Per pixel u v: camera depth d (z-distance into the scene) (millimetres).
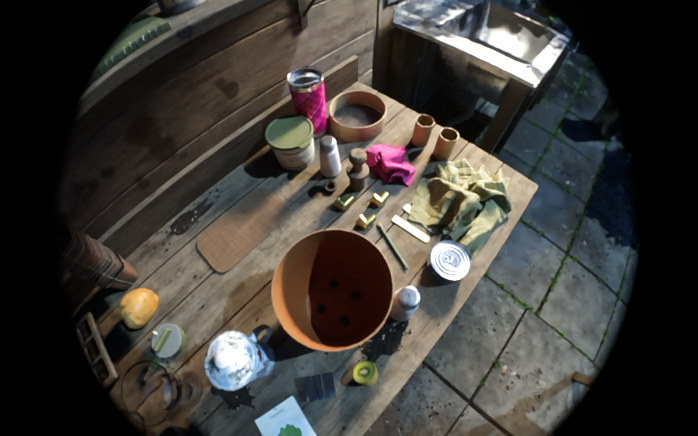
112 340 503
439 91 1826
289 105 719
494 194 586
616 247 1374
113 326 518
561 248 1393
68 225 410
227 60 536
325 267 543
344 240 467
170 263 588
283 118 666
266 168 710
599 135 1813
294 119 663
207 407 446
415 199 644
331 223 629
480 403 1068
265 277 567
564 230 1448
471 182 638
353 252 495
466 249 565
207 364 369
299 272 491
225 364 349
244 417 440
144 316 488
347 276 556
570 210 1510
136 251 604
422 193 652
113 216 540
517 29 1065
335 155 626
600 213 1483
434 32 892
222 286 560
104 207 511
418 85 1445
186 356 490
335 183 670
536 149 1750
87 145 412
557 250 1391
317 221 628
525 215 1506
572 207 1520
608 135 1754
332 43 728
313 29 648
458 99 1657
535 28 1000
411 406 1083
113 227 536
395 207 637
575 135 1820
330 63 775
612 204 1519
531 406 1038
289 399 453
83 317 476
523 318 1233
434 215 612
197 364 485
